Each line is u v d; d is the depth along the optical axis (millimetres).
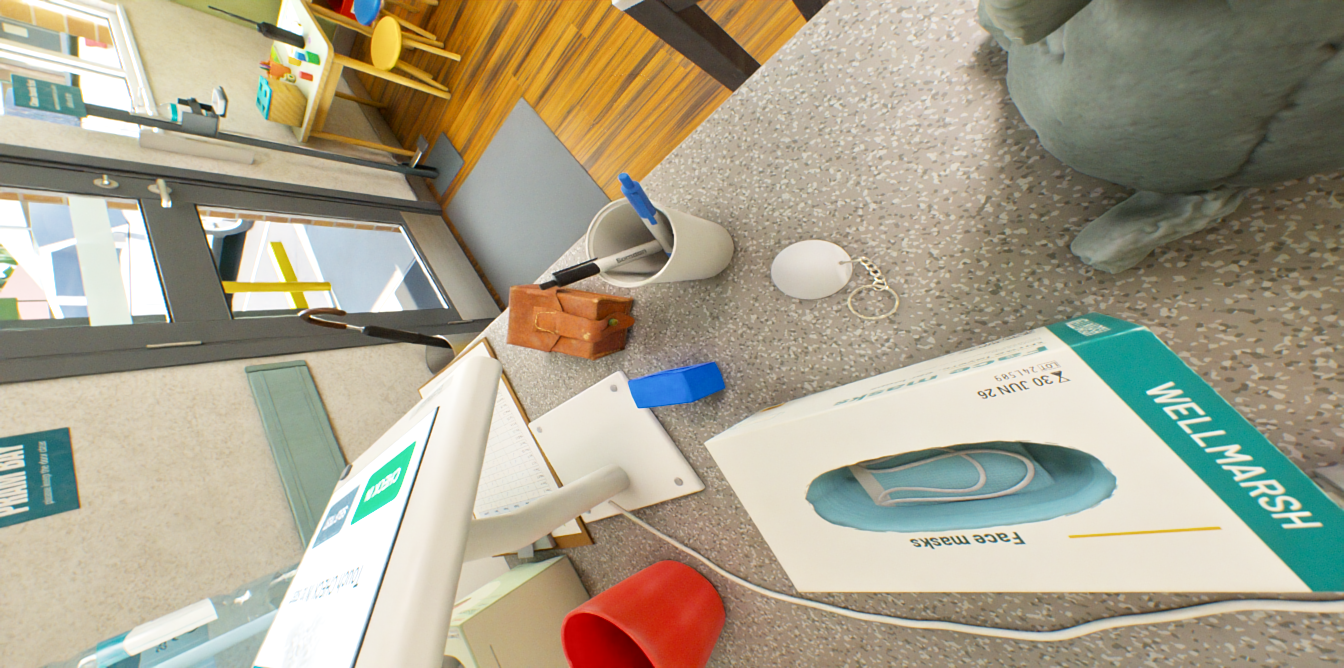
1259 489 128
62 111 1310
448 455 193
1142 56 120
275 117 1853
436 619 150
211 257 1421
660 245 294
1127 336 141
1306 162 132
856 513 211
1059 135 162
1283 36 100
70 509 883
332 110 2341
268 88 1768
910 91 239
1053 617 227
